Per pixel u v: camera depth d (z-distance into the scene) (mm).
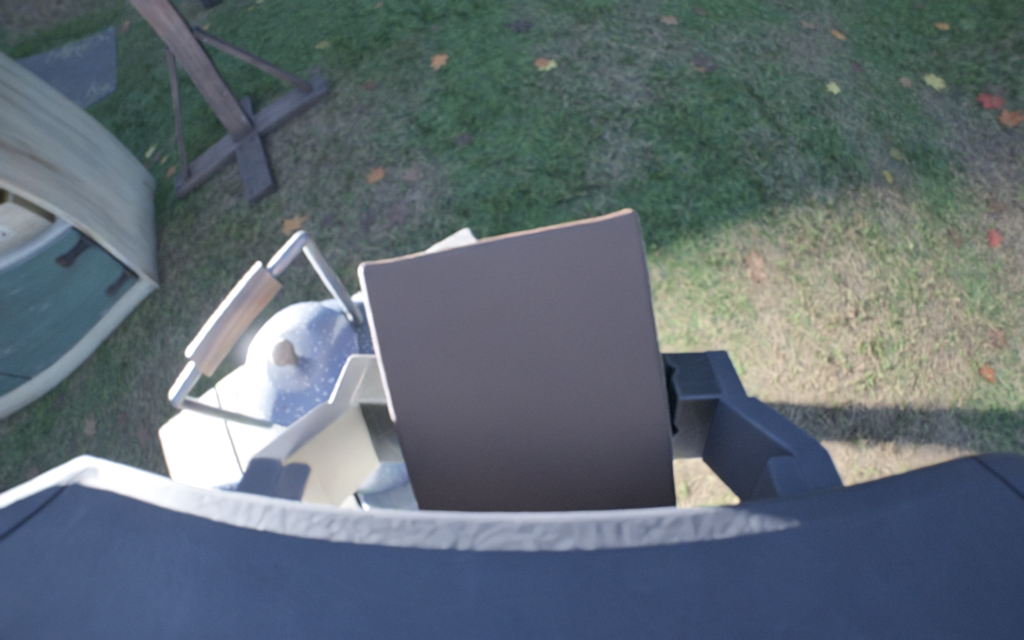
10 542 52
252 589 51
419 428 88
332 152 1402
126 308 1298
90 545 51
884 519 54
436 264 83
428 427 88
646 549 57
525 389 85
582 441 86
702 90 1361
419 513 64
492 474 89
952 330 1018
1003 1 1488
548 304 83
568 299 82
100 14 2332
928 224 1148
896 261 1118
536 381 85
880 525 53
